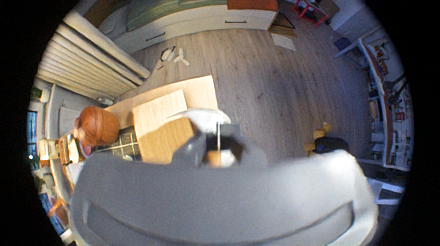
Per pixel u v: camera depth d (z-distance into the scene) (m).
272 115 1.088
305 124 1.103
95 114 0.187
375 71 0.391
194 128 0.315
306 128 1.103
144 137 0.287
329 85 1.140
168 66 1.057
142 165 0.054
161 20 0.712
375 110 0.998
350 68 1.206
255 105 1.082
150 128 0.289
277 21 1.107
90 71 0.407
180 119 0.295
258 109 1.083
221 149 0.097
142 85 1.042
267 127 1.083
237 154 0.089
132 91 1.035
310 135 1.104
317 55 1.146
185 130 0.295
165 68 1.055
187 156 0.070
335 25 1.069
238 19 0.914
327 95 1.132
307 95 1.113
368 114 1.216
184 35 1.070
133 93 1.036
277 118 1.089
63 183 0.238
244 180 0.050
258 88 1.087
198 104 0.317
